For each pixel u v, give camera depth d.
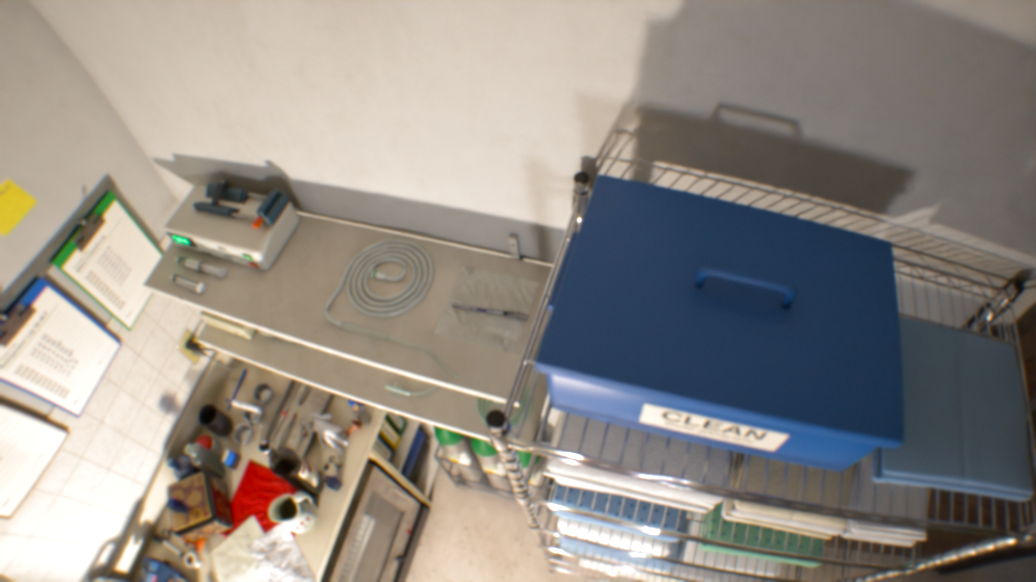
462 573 2.129
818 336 0.552
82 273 1.009
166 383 1.362
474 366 0.950
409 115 0.845
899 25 0.507
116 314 1.133
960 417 0.586
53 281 0.948
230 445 1.501
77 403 1.037
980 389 0.606
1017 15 0.439
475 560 2.162
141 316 1.233
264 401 1.561
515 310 1.011
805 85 0.619
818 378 0.525
